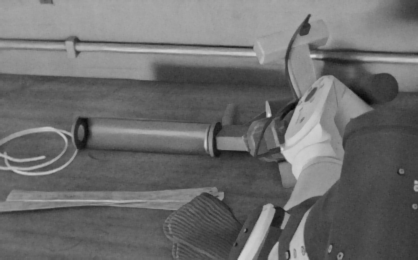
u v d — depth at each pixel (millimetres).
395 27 1897
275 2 1940
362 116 879
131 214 1722
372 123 869
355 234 835
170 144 1873
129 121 1884
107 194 1767
